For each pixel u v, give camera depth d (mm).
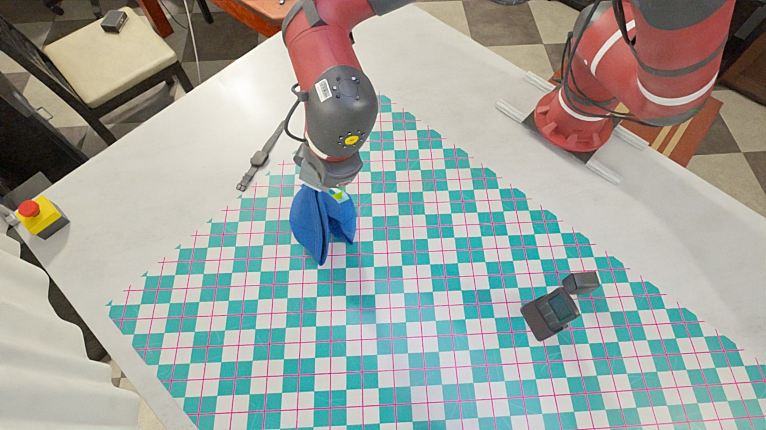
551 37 2490
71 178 1034
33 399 563
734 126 2201
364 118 501
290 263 938
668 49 488
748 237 984
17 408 536
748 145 2145
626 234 984
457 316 889
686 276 938
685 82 558
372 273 930
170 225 979
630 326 883
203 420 791
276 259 942
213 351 849
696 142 2143
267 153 1064
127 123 2155
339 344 859
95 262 935
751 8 1963
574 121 1017
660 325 885
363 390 820
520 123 1129
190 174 1044
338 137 514
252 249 952
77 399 645
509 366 844
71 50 1743
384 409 805
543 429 792
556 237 976
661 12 428
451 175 1050
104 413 703
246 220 985
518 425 795
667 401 816
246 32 2475
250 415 797
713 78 586
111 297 899
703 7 419
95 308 887
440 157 1074
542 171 1061
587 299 909
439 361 847
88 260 937
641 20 458
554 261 948
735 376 839
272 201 1009
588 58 789
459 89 1184
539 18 2566
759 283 932
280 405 805
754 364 850
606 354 856
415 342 863
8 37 1488
